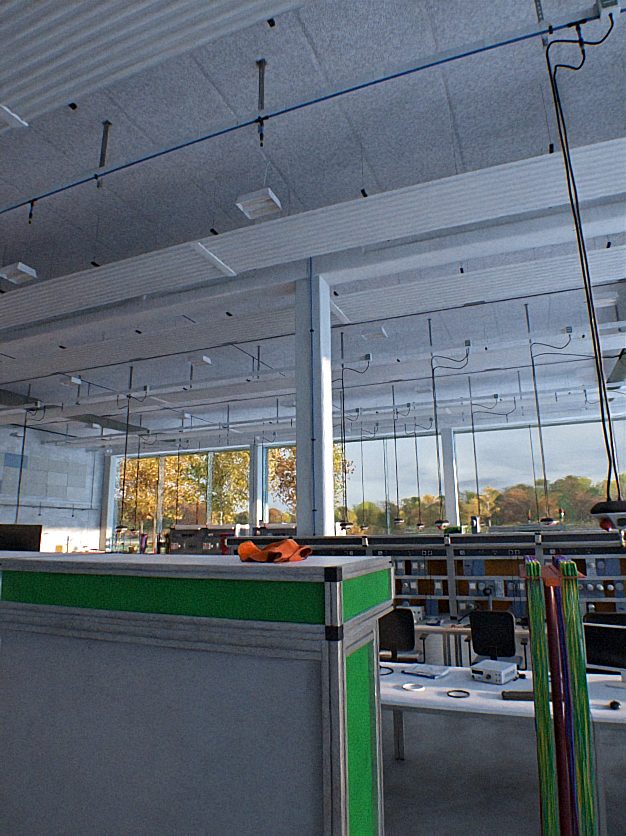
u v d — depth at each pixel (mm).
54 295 8801
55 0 3794
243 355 14951
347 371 13851
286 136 6591
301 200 7924
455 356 12817
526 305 11712
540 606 1836
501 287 8756
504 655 5251
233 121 5358
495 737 4560
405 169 7243
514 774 3830
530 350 12387
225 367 16017
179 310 9876
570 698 1940
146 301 9936
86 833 1198
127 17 3971
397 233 7164
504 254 9558
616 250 7588
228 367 16022
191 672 1176
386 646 5714
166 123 6317
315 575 1102
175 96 5908
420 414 19172
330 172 7295
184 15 3961
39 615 1357
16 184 7337
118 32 4071
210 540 17864
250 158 6983
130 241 8948
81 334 10960
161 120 6265
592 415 19844
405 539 6612
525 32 4301
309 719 1055
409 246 8086
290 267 8841
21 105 4779
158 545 18829
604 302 9707
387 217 6787
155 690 1202
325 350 8499
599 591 5844
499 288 8785
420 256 8034
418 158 7021
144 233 8717
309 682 1070
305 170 7246
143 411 20748
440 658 7516
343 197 7864
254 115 5264
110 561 1374
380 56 5429
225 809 1083
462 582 6659
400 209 6614
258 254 7616
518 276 8421
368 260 8308
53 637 1346
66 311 9433
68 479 26136
